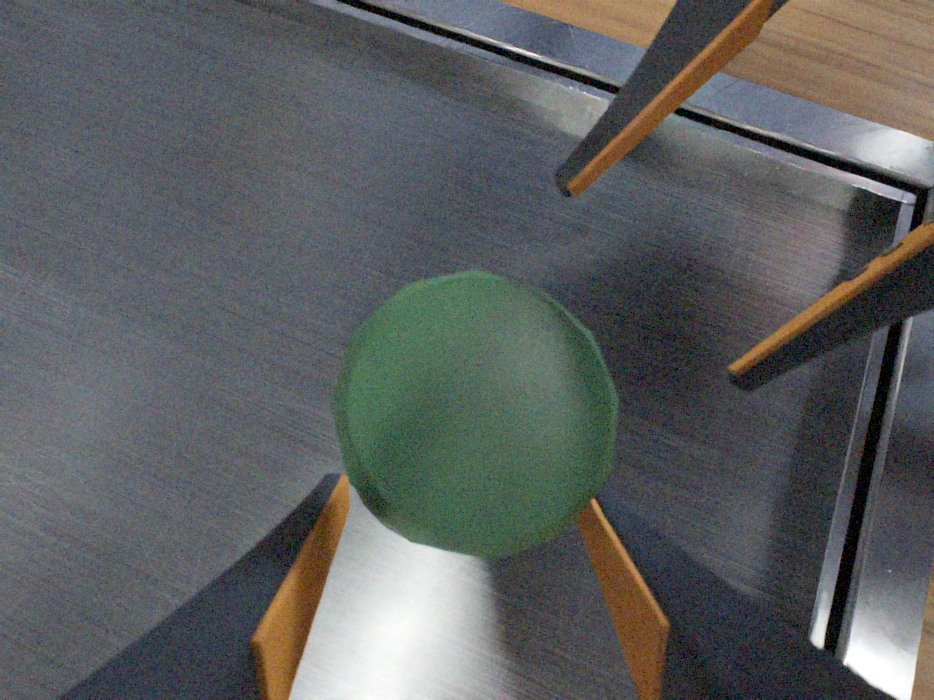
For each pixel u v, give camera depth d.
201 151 0.223
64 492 0.184
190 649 0.055
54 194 0.217
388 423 0.076
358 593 0.174
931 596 0.161
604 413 0.083
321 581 0.082
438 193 0.217
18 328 0.201
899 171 0.199
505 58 0.217
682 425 0.189
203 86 0.232
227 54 0.237
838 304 0.083
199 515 0.181
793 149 0.206
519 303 0.086
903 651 0.154
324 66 0.235
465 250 0.209
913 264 0.078
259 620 0.060
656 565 0.069
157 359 0.197
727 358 0.196
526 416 0.080
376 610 0.173
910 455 0.170
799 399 0.192
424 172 0.220
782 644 0.054
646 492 0.183
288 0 0.231
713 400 0.192
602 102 0.213
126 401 0.193
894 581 0.159
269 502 0.182
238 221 0.213
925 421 0.173
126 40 0.240
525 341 0.084
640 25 0.224
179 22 0.243
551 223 0.213
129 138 0.225
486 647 0.169
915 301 0.078
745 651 0.053
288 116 0.228
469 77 0.230
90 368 0.196
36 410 0.192
